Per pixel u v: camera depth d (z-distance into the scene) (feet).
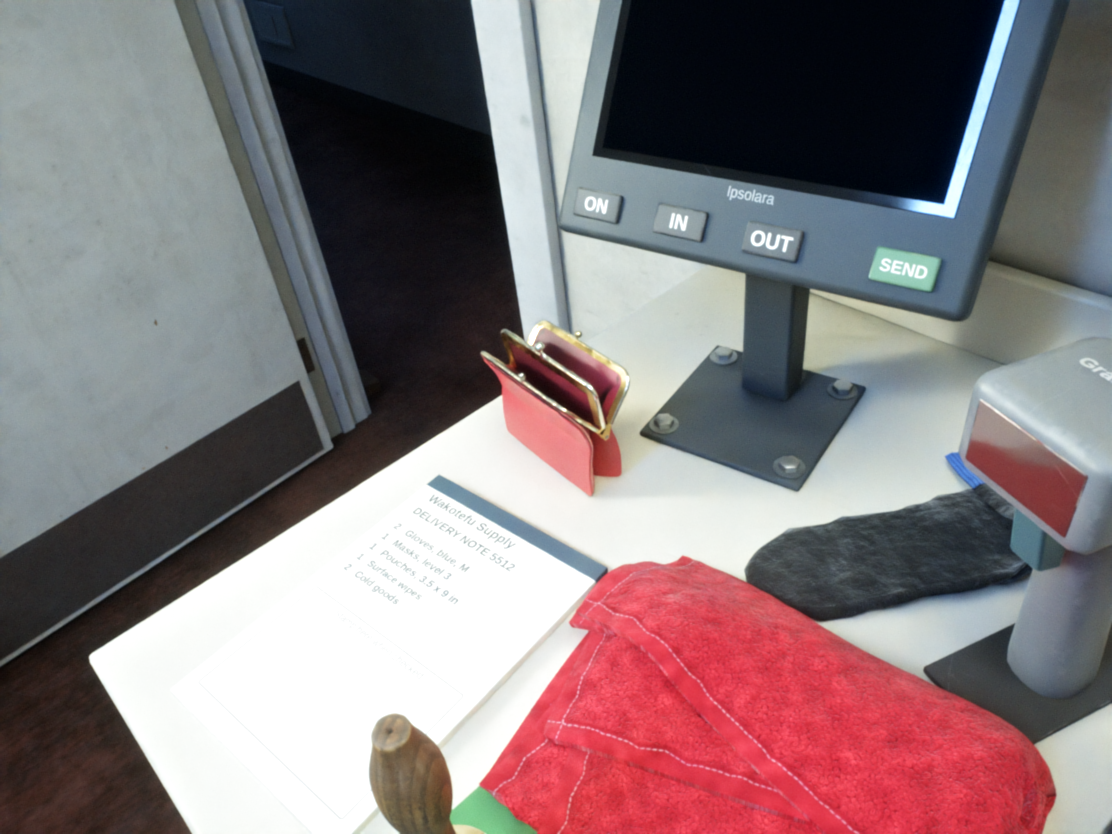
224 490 6.214
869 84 1.506
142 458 5.661
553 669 1.560
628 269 3.030
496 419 2.131
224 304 5.677
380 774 0.893
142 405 5.524
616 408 1.790
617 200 1.793
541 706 1.442
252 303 5.823
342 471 6.639
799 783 1.235
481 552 1.771
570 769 1.322
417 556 1.782
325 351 6.539
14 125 4.452
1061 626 1.285
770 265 1.640
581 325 3.420
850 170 1.539
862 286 1.552
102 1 4.532
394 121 12.192
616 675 1.423
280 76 14.153
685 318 2.381
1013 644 1.415
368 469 6.624
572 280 3.314
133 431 5.545
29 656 5.575
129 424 5.508
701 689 1.358
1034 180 1.857
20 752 5.030
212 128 5.192
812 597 1.591
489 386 7.271
